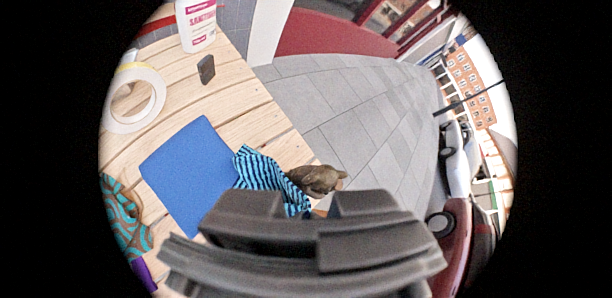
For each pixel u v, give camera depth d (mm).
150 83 106
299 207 147
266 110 255
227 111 221
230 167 195
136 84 134
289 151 253
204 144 182
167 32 334
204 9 137
